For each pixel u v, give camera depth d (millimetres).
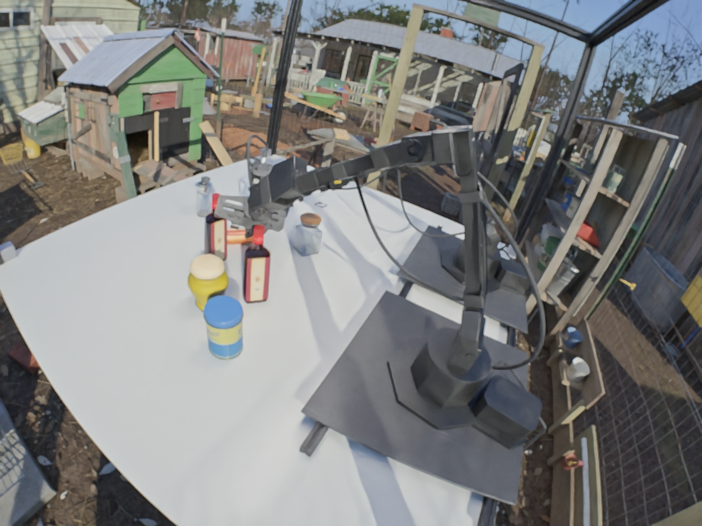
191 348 523
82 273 582
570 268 1771
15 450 665
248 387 492
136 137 2957
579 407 1235
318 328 645
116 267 633
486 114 7426
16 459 585
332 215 1080
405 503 373
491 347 658
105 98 1898
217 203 617
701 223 2585
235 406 455
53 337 429
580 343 1553
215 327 478
